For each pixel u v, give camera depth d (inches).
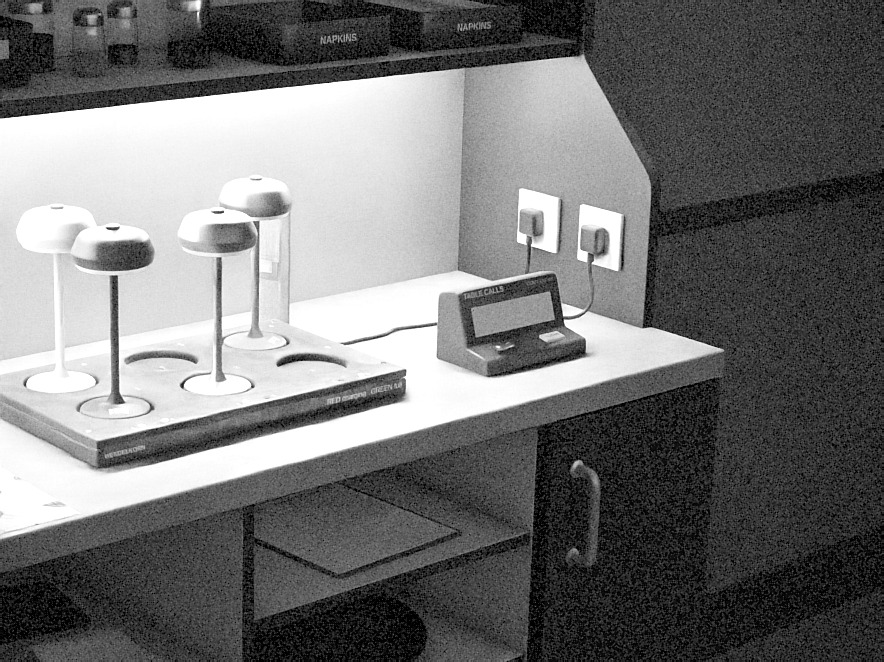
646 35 134.50
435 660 107.15
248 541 92.96
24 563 83.80
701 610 116.52
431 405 101.08
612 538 109.53
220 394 97.57
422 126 121.92
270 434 96.12
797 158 148.62
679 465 111.98
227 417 95.27
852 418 161.34
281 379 100.01
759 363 151.36
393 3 113.86
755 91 143.54
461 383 104.68
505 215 122.59
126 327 110.73
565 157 117.88
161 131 109.24
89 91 94.40
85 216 95.94
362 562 101.19
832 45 148.26
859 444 162.87
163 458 92.49
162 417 93.91
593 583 109.34
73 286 107.78
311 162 116.77
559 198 118.61
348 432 96.76
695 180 141.40
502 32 112.83
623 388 107.01
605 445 107.30
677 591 114.56
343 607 112.68
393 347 110.44
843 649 157.88
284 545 102.97
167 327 112.60
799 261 151.73
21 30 93.67
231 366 101.78
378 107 119.22
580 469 105.59
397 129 120.63
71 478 89.65
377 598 113.07
